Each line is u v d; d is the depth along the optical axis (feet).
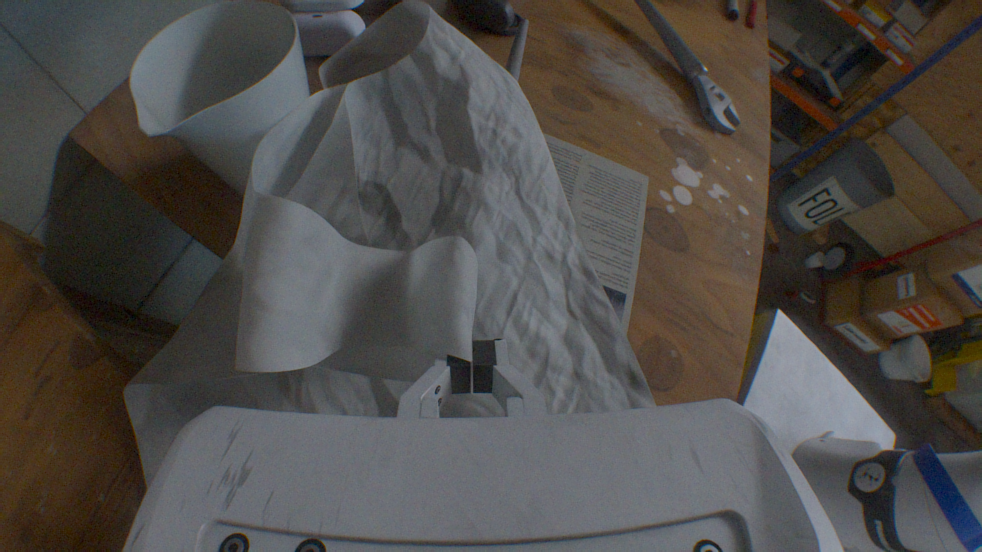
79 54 0.674
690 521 0.250
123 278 1.186
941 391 3.864
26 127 0.628
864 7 2.589
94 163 0.878
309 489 0.273
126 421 0.540
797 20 3.898
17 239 0.654
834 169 3.830
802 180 4.454
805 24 3.870
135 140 0.750
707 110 1.082
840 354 4.180
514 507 0.267
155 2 0.792
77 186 0.854
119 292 1.191
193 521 0.233
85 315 0.800
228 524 0.243
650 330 0.775
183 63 0.557
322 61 0.921
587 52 1.103
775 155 4.627
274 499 0.261
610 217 0.862
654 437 0.317
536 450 0.313
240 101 0.463
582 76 1.048
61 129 0.727
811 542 0.196
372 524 0.251
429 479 0.288
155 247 1.287
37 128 0.659
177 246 1.407
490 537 0.246
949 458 0.690
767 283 4.371
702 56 1.242
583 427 0.332
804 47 4.125
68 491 0.464
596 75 1.063
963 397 3.533
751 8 1.542
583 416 0.347
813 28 3.841
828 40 3.830
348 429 0.329
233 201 0.736
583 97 1.011
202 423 0.318
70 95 0.708
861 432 1.340
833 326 4.213
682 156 0.993
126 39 0.777
